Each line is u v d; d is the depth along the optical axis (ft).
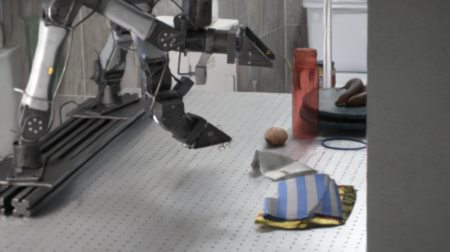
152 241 8.703
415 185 4.743
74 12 9.465
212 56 15.832
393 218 4.796
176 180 9.969
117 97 11.466
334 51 18.883
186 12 9.821
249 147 10.778
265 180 9.915
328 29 12.065
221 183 9.871
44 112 9.636
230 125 11.449
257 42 10.051
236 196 9.565
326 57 12.155
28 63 15.466
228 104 12.158
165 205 9.409
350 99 11.215
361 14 18.645
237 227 8.925
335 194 9.350
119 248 8.591
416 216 4.774
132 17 9.662
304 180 9.604
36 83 9.569
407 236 4.802
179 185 9.849
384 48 4.635
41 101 9.598
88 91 15.622
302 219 8.889
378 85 4.675
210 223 9.016
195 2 9.779
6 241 8.772
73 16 9.470
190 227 8.950
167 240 8.714
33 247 8.649
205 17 9.822
